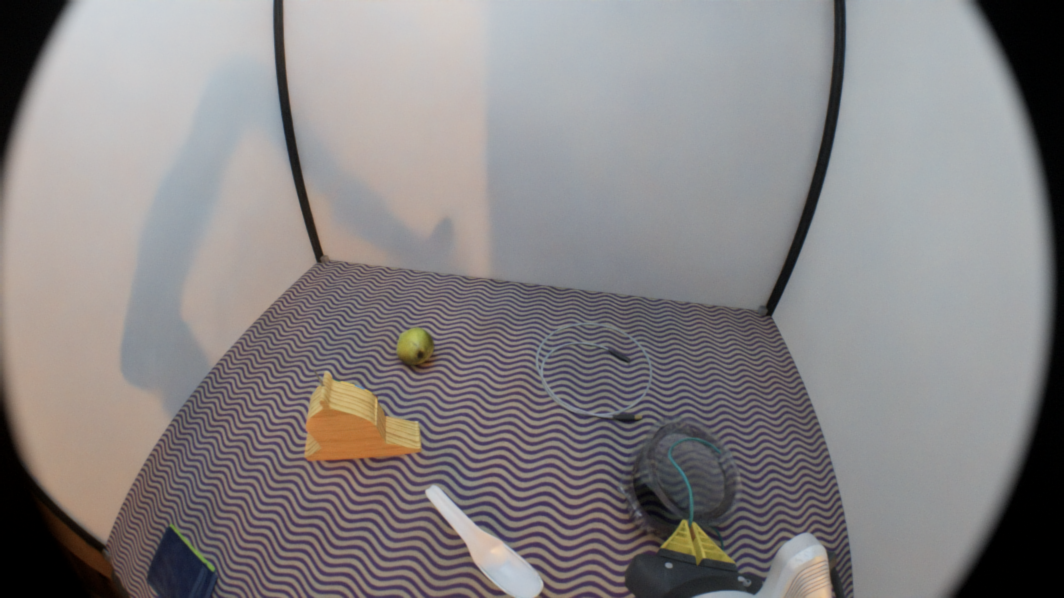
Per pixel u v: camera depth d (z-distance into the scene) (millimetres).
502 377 561
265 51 498
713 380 538
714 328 654
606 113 545
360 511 348
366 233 799
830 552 78
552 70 519
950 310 159
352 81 579
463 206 708
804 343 526
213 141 449
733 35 402
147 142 286
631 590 147
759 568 251
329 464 399
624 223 659
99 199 204
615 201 637
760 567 251
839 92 367
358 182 719
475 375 563
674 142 546
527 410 505
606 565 302
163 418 354
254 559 241
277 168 658
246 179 568
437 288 771
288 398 487
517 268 771
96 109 139
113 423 221
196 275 466
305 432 437
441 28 499
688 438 344
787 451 393
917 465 154
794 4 317
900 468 186
